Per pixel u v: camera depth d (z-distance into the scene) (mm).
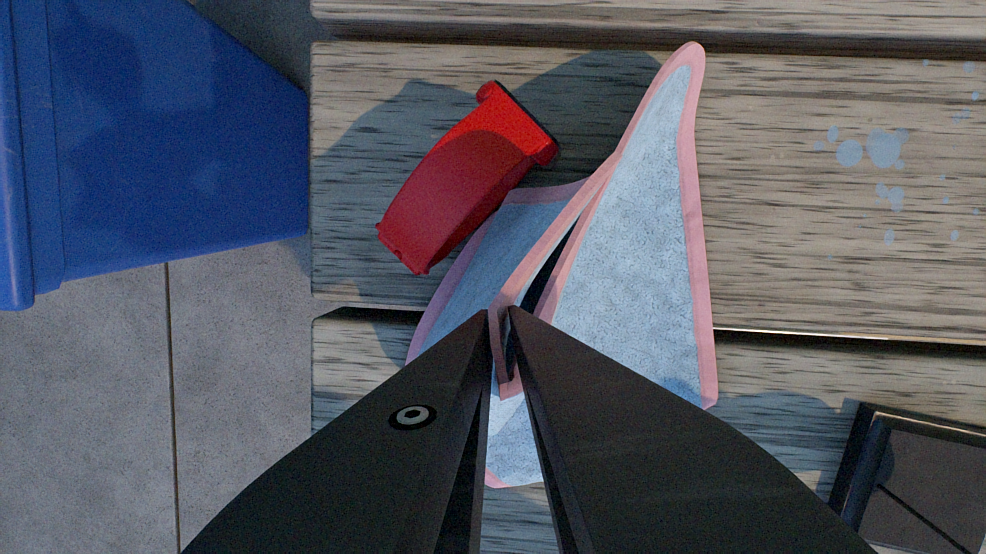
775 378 235
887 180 220
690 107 213
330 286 242
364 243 238
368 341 245
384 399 70
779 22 215
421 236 173
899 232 223
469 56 224
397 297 241
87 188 501
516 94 225
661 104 199
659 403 60
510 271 147
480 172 160
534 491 250
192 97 656
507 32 232
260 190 846
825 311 230
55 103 462
